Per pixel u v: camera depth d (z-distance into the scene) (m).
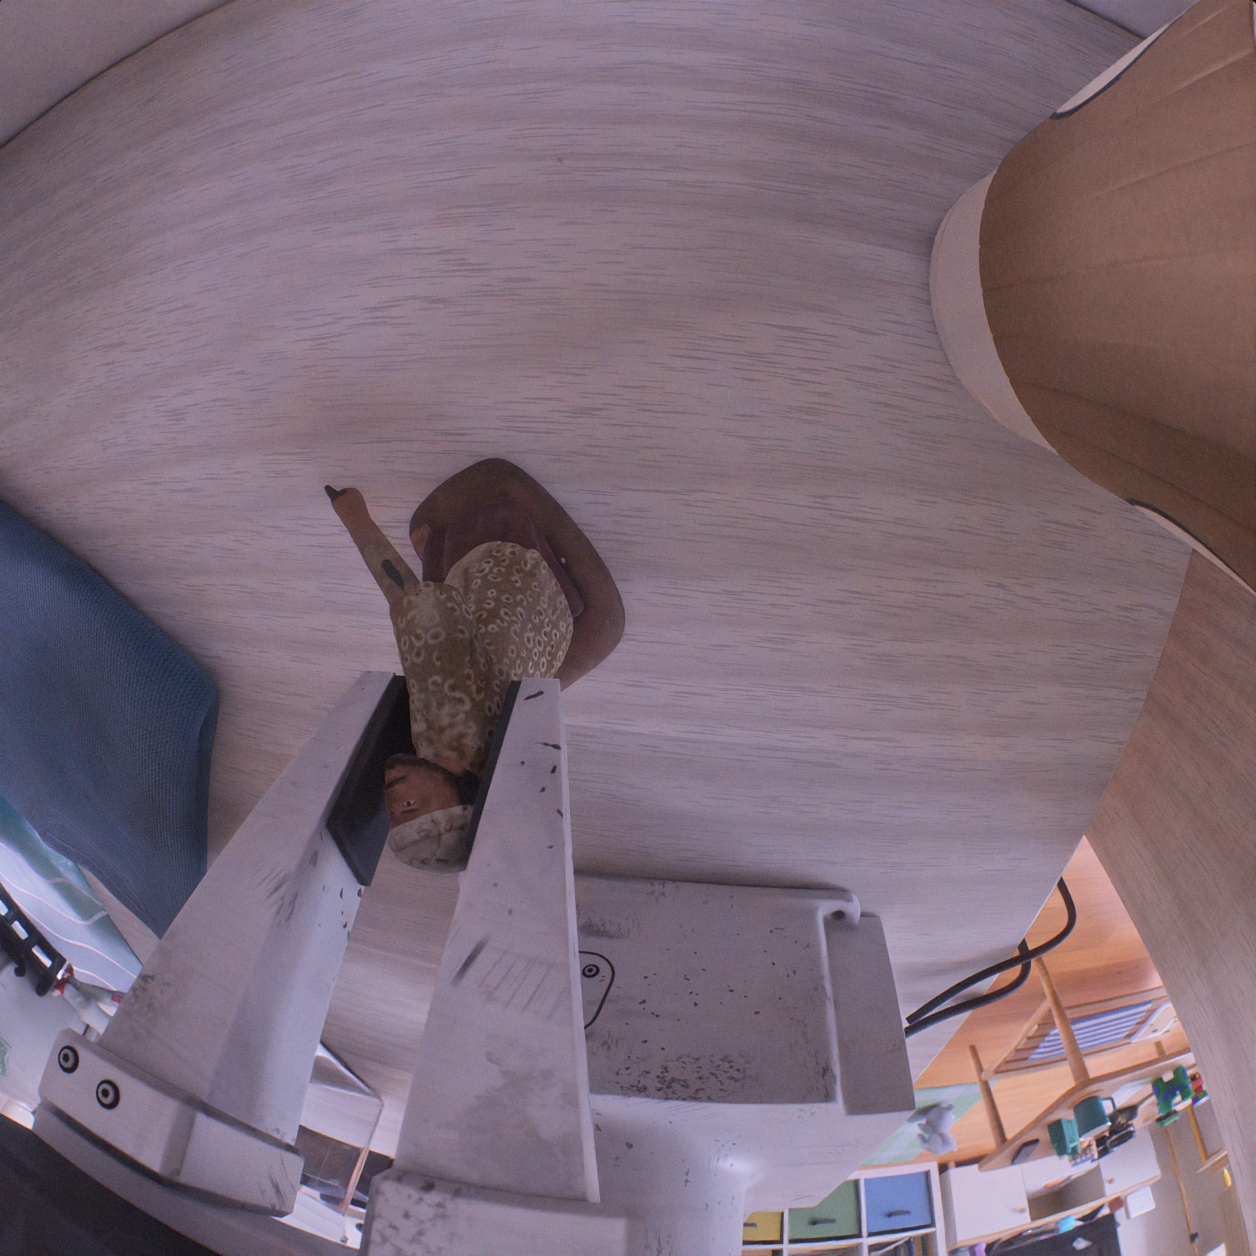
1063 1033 1.056
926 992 0.207
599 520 0.148
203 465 0.153
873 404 0.130
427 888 0.207
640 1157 0.124
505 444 0.143
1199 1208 1.192
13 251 0.123
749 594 0.151
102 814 0.207
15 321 0.136
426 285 0.129
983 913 0.186
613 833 0.185
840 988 0.163
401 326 0.134
